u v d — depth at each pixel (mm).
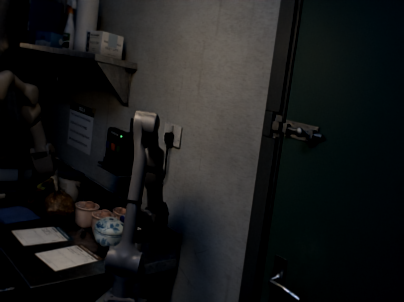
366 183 1147
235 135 1507
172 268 1699
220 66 1570
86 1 2047
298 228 1304
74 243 1643
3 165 2149
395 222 1088
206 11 1633
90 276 1417
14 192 2095
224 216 1540
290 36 1323
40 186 2127
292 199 1323
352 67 1183
